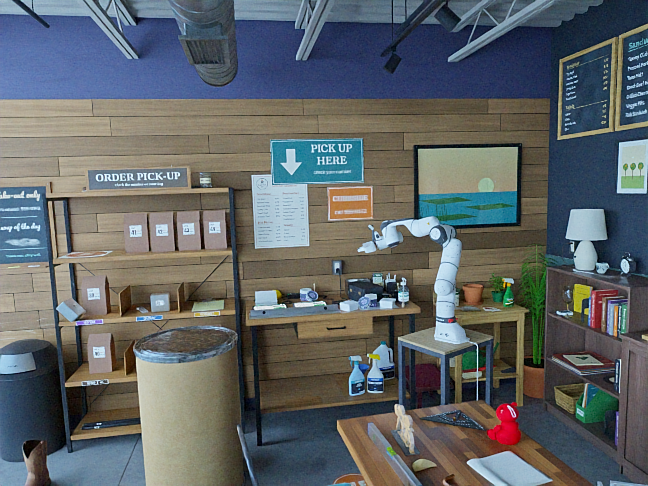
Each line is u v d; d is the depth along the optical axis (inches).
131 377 131.79
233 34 90.14
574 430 134.62
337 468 120.45
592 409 131.80
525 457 70.40
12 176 134.86
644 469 106.85
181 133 140.81
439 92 151.88
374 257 154.57
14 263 137.01
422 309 159.29
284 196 147.65
